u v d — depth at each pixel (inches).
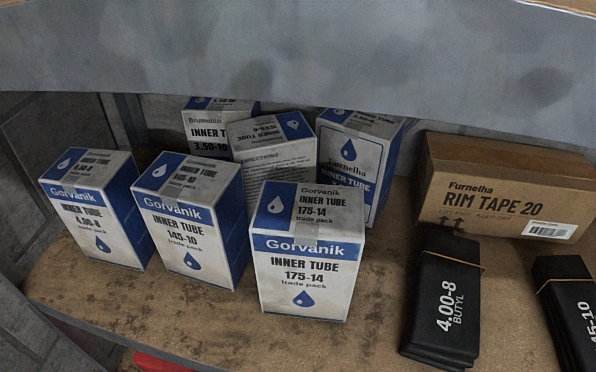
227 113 19.52
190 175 15.08
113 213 15.71
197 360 15.14
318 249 12.72
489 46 3.61
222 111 19.49
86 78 5.41
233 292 18.03
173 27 4.45
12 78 5.82
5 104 18.57
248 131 17.65
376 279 18.38
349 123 18.01
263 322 16.67
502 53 3.61
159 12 4.34
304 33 4.12
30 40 5.10
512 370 13.80
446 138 20.38
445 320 14.54
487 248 19.53
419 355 14.56
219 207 14.21
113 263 19.19
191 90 5.10
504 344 14.85
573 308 14.17
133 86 5.30
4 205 19.54
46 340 23.87
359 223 12.69
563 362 13.34
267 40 4.30
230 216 15.56
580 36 3.16
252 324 16.59
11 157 19.75
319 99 4.71
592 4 3.56
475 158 18.76
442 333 14.07
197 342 15.84
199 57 4.69
